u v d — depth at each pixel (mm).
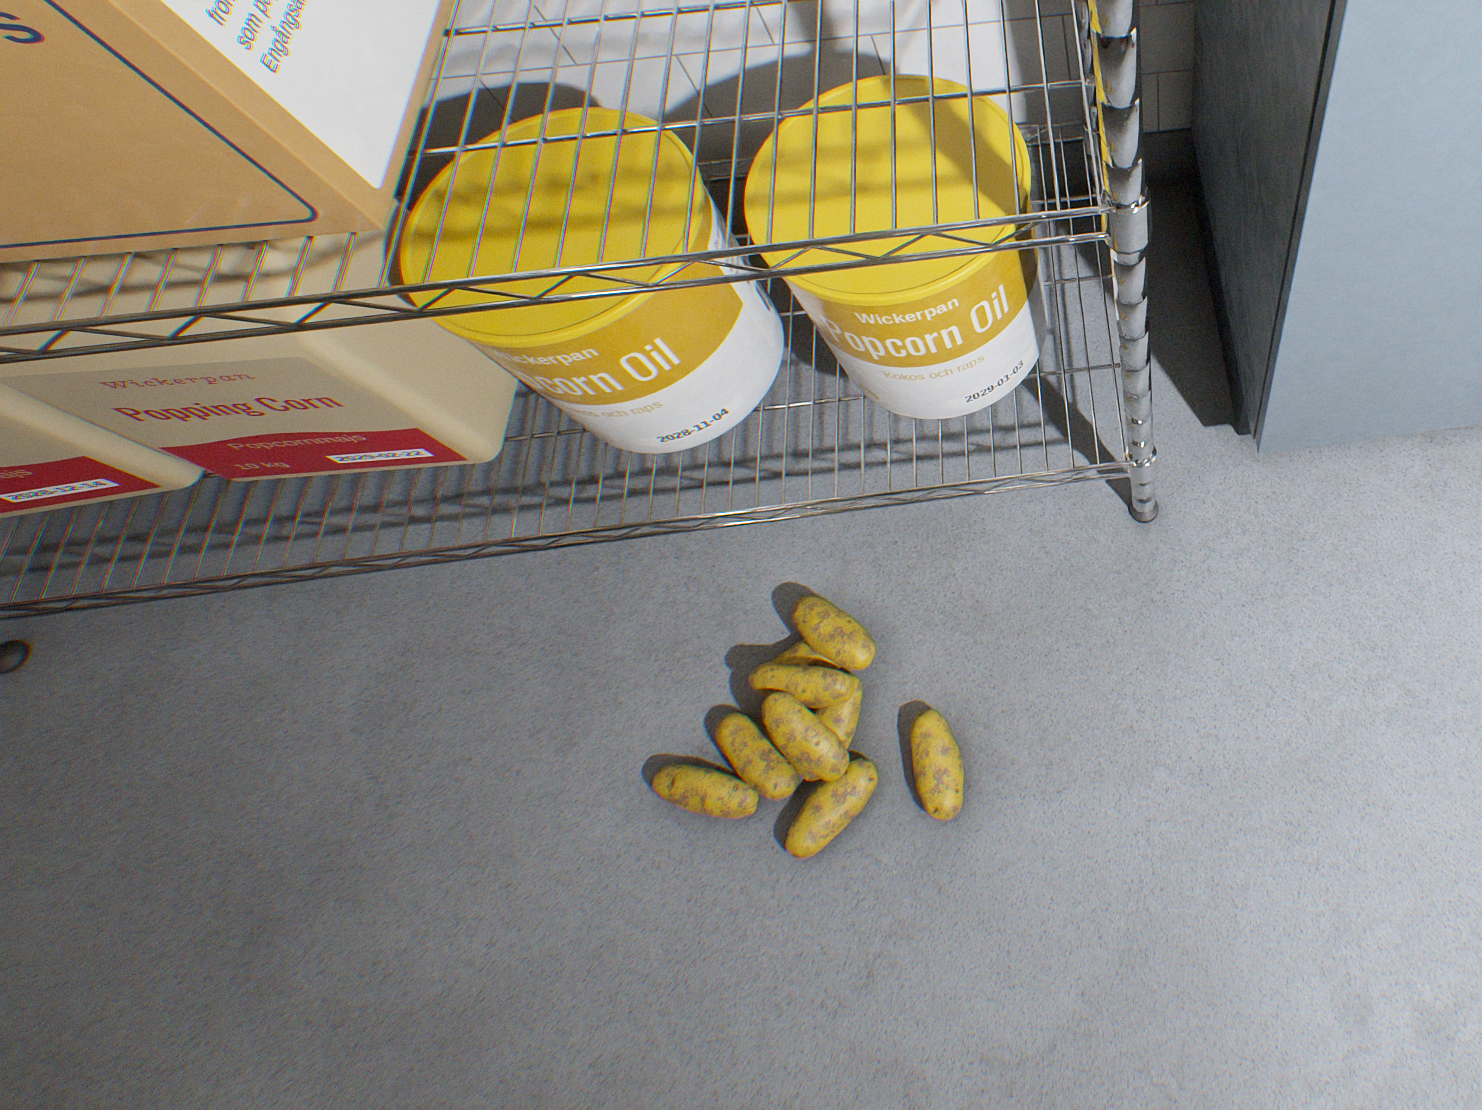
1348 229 696
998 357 934
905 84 884
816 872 941
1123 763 986
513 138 858
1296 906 925
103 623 1061
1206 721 1004
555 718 1010
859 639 988
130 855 955
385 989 901
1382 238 711
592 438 1158
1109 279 1258
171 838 962
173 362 768
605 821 964
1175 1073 865
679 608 1063
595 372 823
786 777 952
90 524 1113
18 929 927
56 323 580
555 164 844
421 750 997
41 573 1087
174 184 560
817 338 1220
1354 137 610
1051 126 646
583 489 1128
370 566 943
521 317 772
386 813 970
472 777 984
